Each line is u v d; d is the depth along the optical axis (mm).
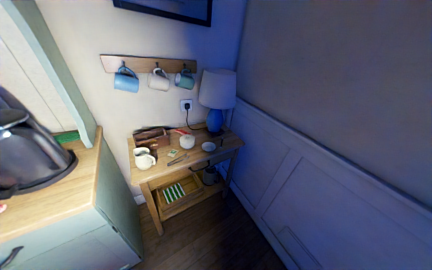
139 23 596
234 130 1191
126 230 712
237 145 910
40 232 393
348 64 491
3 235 322
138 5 549
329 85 552
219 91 718
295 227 860
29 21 371
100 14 524
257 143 981
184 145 775
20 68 475
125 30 584
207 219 1199
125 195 881
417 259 453
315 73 583
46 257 452
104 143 731
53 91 547
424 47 360
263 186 1032
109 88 663
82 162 512
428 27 350
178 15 635
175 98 876
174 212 1015
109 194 608
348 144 542
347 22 469
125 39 599
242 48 903
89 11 506
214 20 751
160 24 636
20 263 414
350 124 523
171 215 995
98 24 534
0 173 357
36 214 362
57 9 467
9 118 345
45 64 415
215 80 694
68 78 517
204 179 1208
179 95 879
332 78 538
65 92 472
